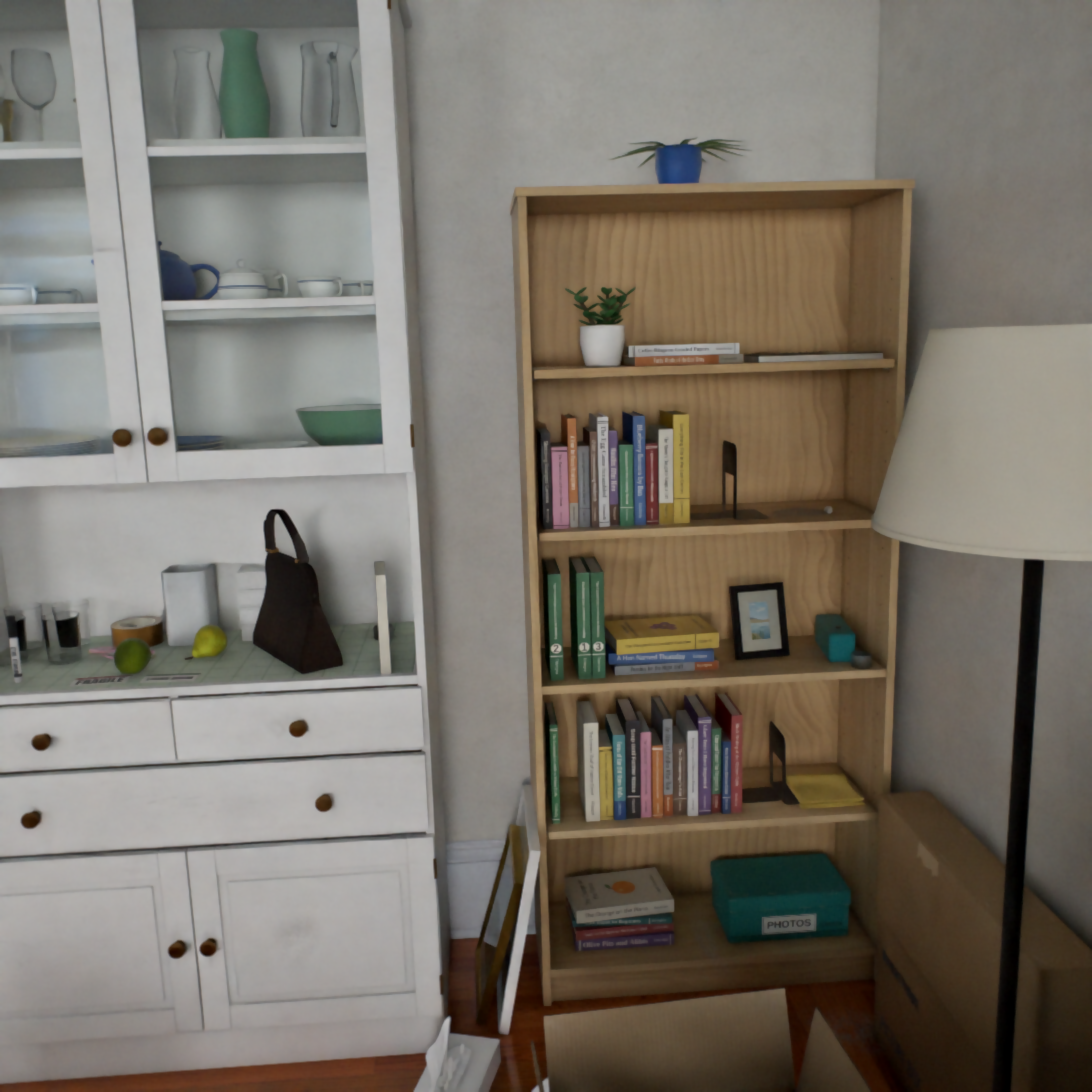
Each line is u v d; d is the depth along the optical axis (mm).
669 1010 1658
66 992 2125
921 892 1945
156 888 2102
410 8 2263
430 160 2324
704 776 2341
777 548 2512
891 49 2278
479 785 2611
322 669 2122
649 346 2183
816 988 2407
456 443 2446
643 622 2410
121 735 2029
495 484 2471
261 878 2114
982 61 1884
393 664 2144
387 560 2449
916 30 2149
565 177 2352
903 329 2139
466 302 2388
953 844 1922
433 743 2233
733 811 2362
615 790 2329
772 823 2331
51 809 2047
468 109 2310
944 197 2055
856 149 2385
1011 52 1783
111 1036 2147
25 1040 2135
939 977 1882
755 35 2324
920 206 2165
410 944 2165
